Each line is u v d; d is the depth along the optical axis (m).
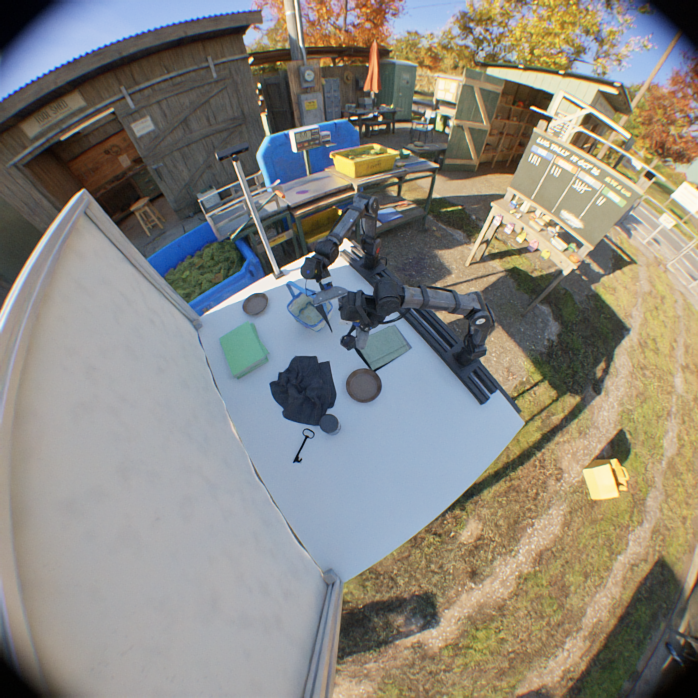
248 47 4.595
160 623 0.137
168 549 0.241
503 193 3.398
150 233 3.132
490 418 0.834
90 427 0.235
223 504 0.465
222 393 0.907
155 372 0.516
